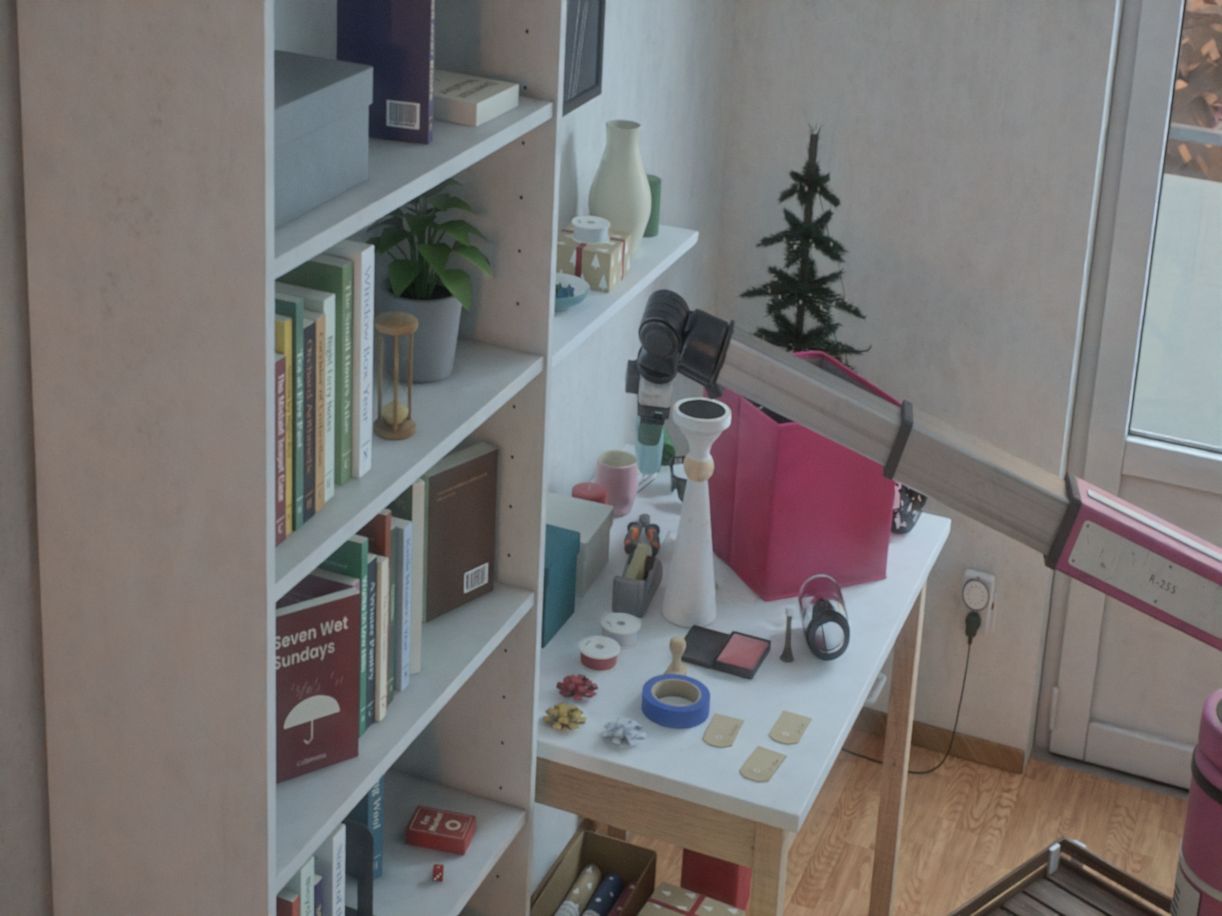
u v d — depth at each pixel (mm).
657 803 3056
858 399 3073
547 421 2825
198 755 2197
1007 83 4272
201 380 2064
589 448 3966
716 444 3628
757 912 3027
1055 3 4190
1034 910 3668
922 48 4324
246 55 1943
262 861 2200
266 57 1939
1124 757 4667
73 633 2222
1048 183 4293
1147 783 4653
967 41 4282
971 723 4689
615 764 3023
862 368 4567
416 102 2435
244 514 2087
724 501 3623
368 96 2261
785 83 4464
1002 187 4334
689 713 3117
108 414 2123
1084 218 4282
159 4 1967
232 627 2132
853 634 3435
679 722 3118
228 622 2132
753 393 3083
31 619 2244
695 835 3045
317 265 2295
